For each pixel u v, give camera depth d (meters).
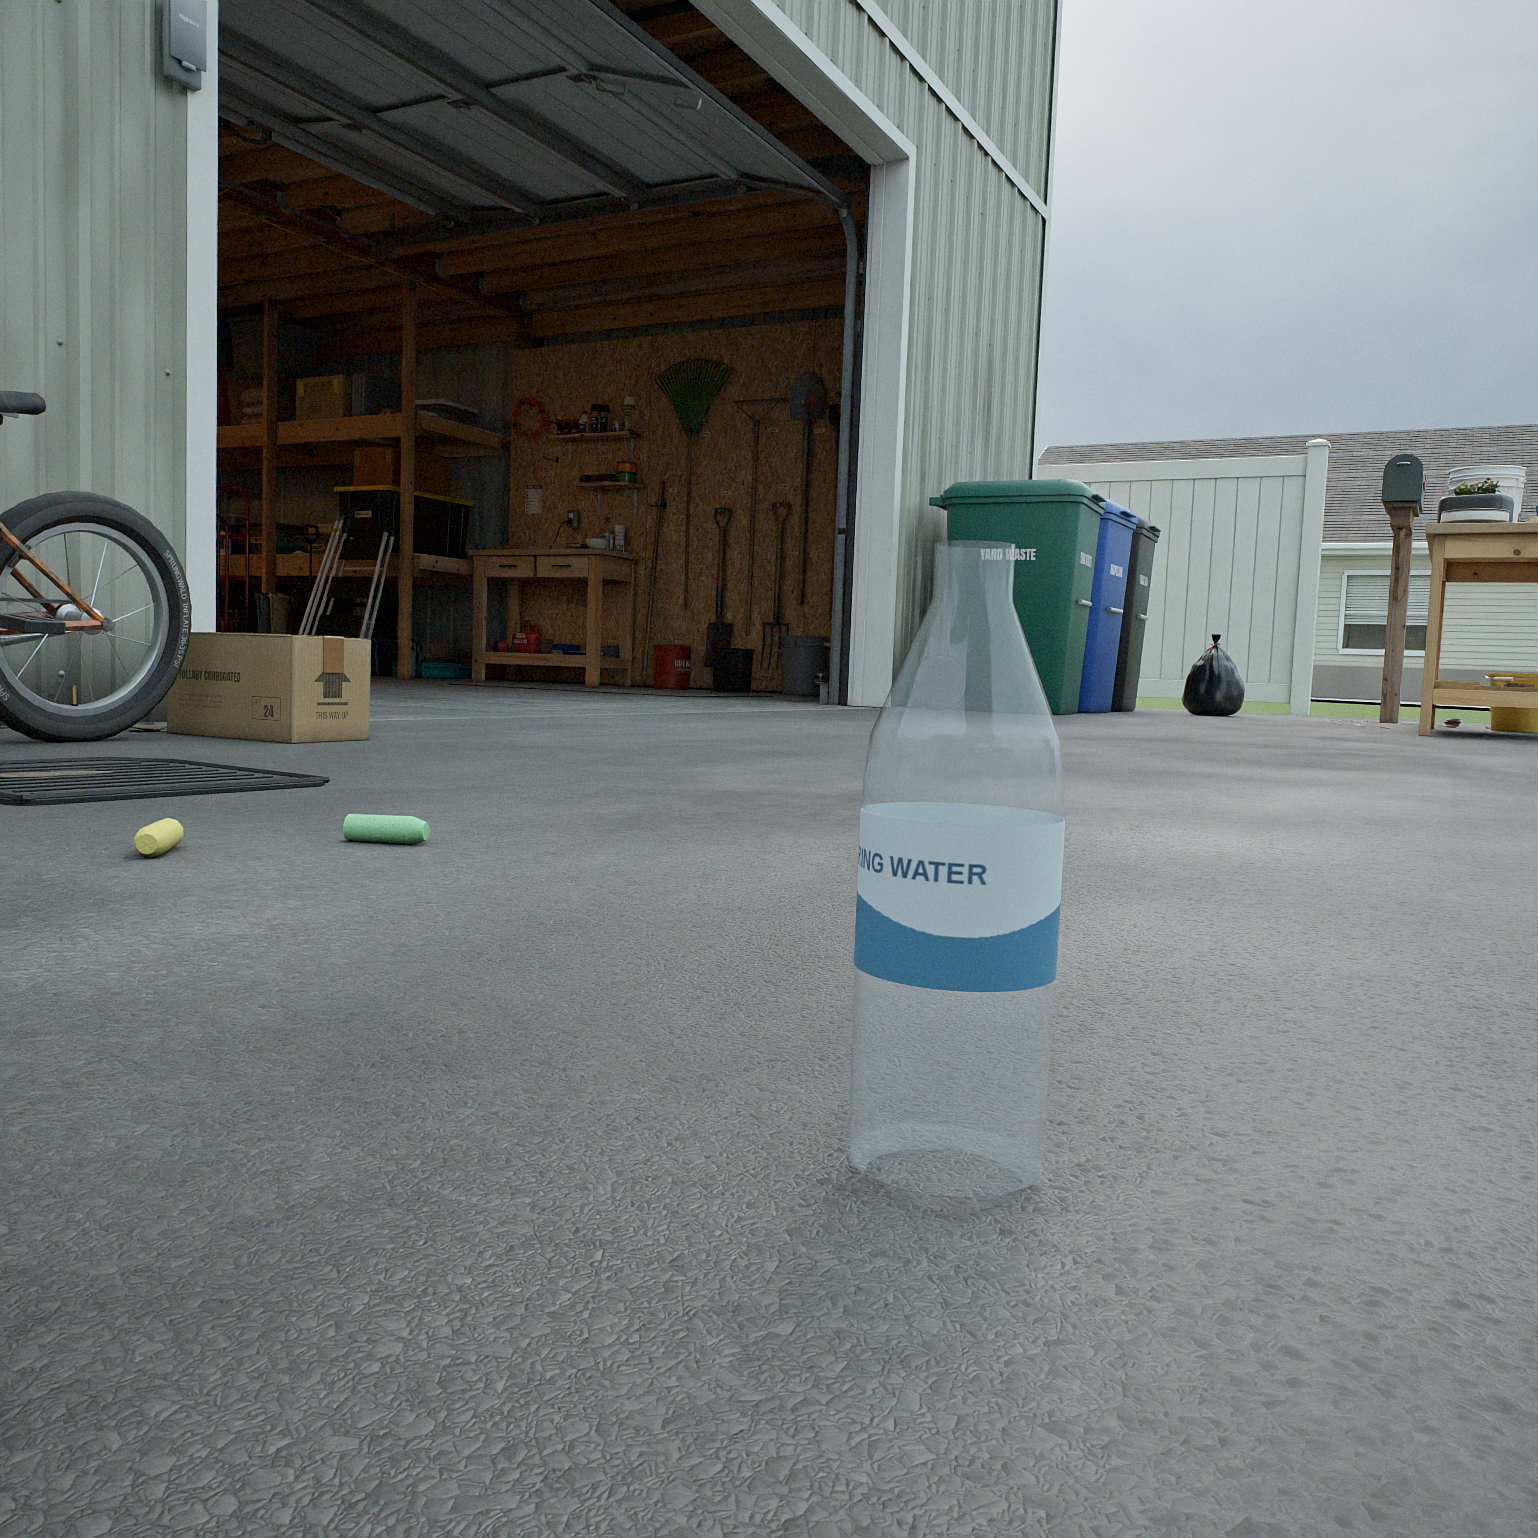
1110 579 6.432
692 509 8.703
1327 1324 0.337
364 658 2.412
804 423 8.230
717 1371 0.304
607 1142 0.446
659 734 3.026
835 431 8.186
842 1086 0.515
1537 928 0.927
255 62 5.038
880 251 5.854
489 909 0.849
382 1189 0.399
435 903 0.863
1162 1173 0.437
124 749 2.015
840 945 0.780
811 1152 0.444
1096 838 1.356
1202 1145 0.465
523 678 9.442
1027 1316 0.335
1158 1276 0.361
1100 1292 0.350
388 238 7.276
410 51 4.917
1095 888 1.030
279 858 1.023
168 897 0.848
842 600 6.086
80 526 2.070
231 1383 0.291
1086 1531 0.252
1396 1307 0.348
